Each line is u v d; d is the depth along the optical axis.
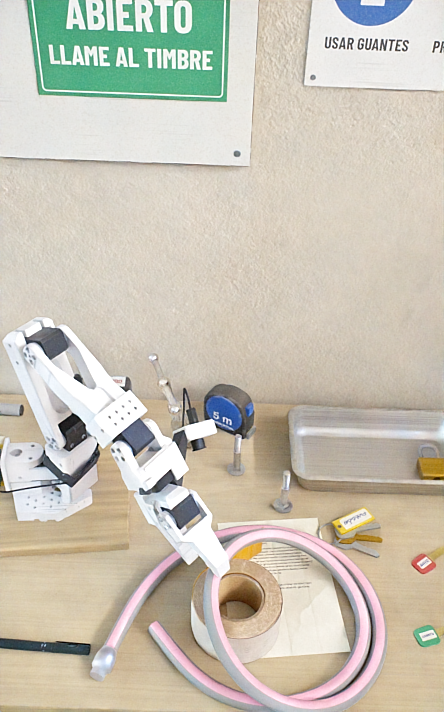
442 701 0.700
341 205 0.864
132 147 0.814
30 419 1.006
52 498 0.854
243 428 0.971
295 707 0.662
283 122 0.803
